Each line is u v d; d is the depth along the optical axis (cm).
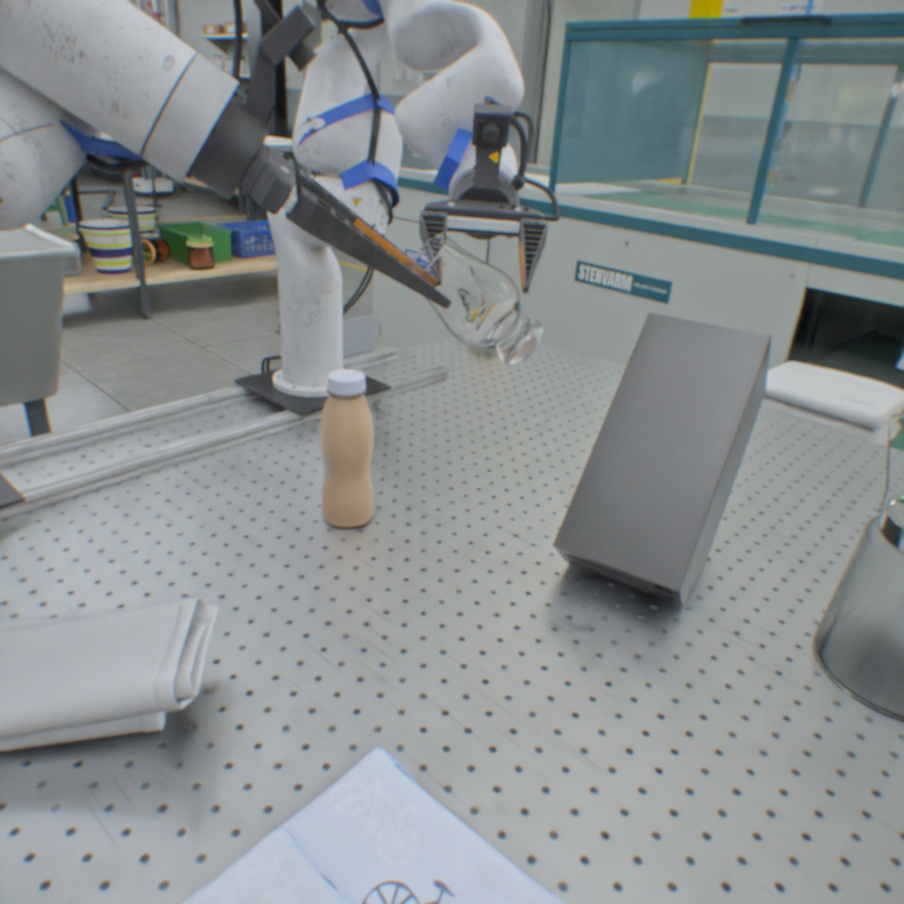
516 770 54.5
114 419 100.6
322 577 73.9
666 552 68.5
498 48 74.0
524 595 73.2
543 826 49.9
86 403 290.2
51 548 75.7
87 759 52.6
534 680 62.5
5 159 41.6
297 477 92.7
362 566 76.1
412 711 58.5
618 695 61.5
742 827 50.7
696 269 210.3
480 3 541.0
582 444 107.0
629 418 75.2
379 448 101.7
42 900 43.4
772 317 198.5
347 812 48.6
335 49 100.5
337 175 1148.5
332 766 53.3
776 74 410.9
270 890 43.2
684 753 56.3
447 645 65.8
